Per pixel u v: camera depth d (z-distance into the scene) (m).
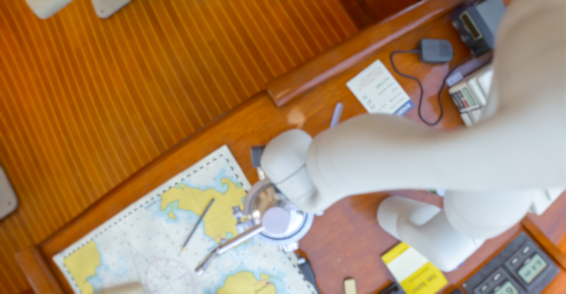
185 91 1.608
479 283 0.797
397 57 0.835
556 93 0.118
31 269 0.626
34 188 1.428
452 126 0.844
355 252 0.786
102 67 1.541
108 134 1.528
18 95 1.442
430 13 0.826
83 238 0.683
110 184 1.513
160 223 0.722
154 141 1.567
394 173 0.235
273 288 0.751
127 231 0.706
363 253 0.789
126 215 0.708
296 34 1.711
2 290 1.357
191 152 0.746
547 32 0.131
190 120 1.603
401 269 0.786
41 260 0.641
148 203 0.721
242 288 0.740
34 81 1.463
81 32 1.527
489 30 0.759
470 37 0.806
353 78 0.814
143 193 0.721
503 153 0.151
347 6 1.727
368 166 0.255
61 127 1.480
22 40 1.462
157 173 0.730
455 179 0.196
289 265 0.761
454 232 0.484
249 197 0.612
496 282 0.777
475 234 0.334
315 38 1.725
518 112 0.135
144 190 0.722
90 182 1.493
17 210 1.401
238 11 1.674
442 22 0.862
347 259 0.782
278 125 0.780
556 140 0.125
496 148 0.152
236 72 1.653
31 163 1.434
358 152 0.260
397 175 0.235
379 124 0.252
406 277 0.787
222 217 0.746
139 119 1.561
